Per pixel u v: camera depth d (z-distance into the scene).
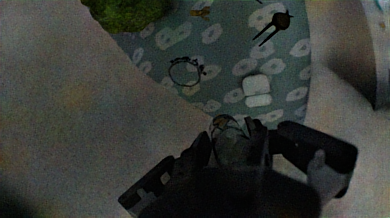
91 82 0.236
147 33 0.221
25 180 0.075
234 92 0.242
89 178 0.175
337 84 0.319
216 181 0.057
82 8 0.235
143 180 0.084
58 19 0.169
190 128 0.430
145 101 0.337
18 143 0.083
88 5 0.082
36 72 0.130
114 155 0.230
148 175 0.089
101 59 0.269
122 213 0.190
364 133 0.143
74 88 0.202
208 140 0.140
